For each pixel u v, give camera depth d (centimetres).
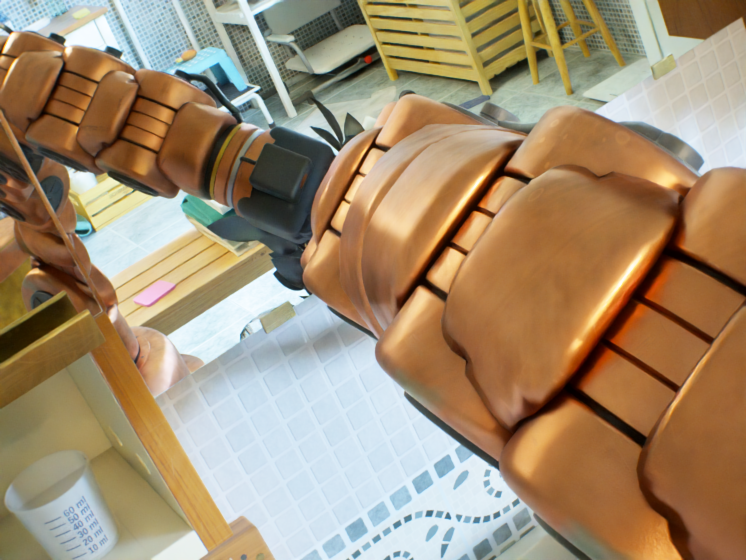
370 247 38.7
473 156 35.9
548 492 27.2
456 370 32.1
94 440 77.4
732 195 27.8
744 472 24.1
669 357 26.8
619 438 26.7
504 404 30.2
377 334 41.9
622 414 26.9
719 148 100.6
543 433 28.3
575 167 32.1
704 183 29.1
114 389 62.4
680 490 25.0
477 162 35.5
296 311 83.6
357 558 90.9
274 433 84.8
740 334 25.2
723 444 24.5
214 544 67.4
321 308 84.6
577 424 27.6
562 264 29.3
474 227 34.0
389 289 36.6
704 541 24.7
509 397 29.8
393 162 41.7
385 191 40.5
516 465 28.5
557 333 28.5
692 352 26.6
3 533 73.5
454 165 36.2
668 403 26.4
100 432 77.5
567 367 28.4
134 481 73.3
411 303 34.4
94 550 67.7
